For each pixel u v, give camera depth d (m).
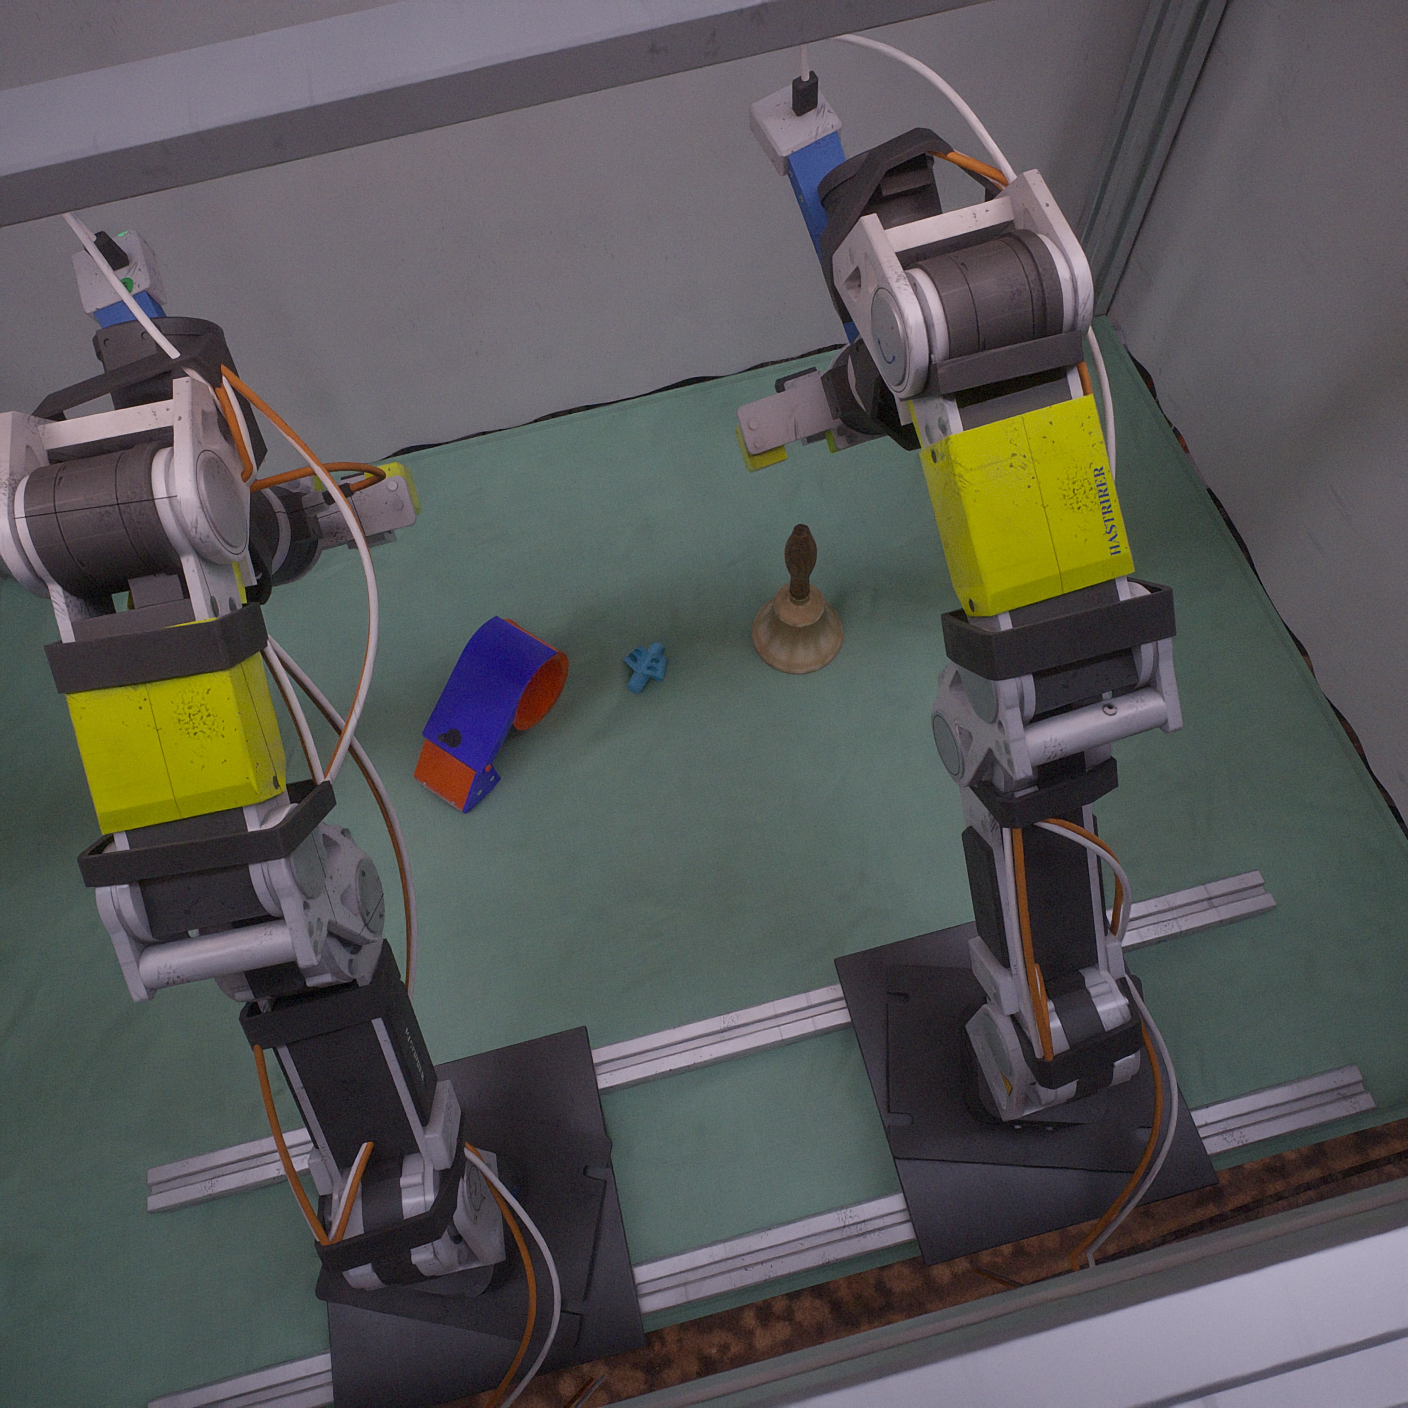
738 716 0.867
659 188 0.829
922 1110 0.684
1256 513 0.878
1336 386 0.750
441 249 0.824
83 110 0.275
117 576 0.399
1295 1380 0.158
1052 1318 0.157
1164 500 0.929
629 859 0.820
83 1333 0.702
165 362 0.416
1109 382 0.991
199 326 0.464
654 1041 0.729
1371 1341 0.152
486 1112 0.711
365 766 0.508
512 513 0.974
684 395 1.022
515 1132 0.696
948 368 0.404
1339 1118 0.678
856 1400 0.153
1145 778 0.818
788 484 0.966
